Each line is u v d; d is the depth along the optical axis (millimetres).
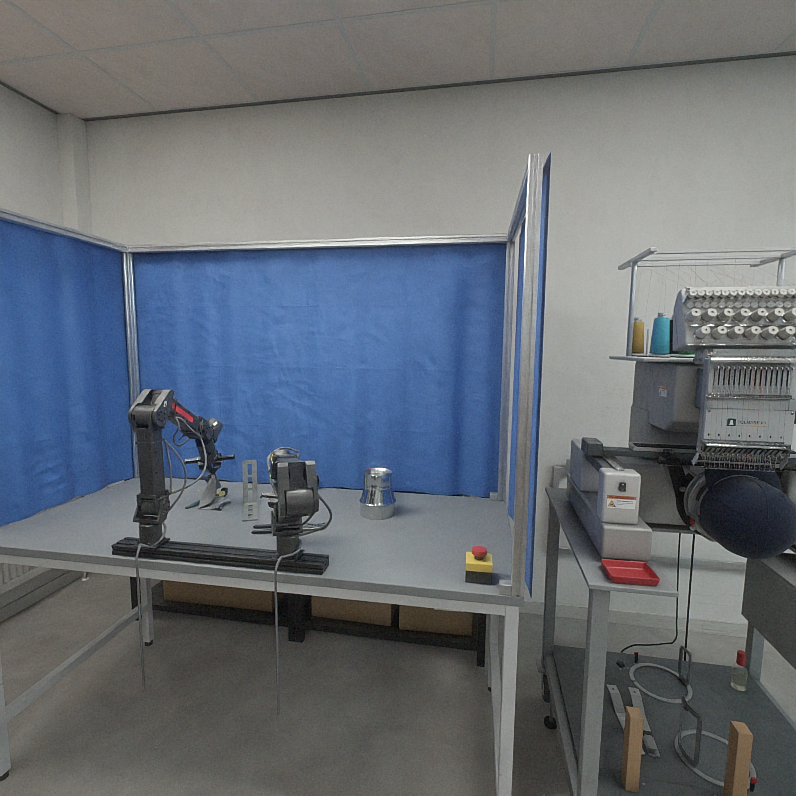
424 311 1856
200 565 1277
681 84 2101
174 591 2388
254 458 2052
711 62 2067
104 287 1936
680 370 1276
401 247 1840
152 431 1293
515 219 1433
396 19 1812
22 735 1684
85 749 1628
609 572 1107
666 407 1335
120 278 2014
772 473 1159
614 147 2179
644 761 1360
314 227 2488
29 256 1605
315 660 2101
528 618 2444
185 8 1764
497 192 2297
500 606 1152
